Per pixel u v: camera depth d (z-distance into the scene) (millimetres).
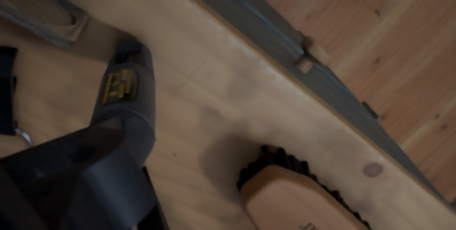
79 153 98
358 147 328
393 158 394
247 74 280
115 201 91
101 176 87
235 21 330
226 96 287
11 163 111
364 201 361
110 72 205
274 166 287
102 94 189
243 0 499
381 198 362
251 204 282
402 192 362
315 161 329
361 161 336
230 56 272
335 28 1073
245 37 287
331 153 327
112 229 91
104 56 259
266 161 319
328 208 296
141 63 223
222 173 321
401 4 1066
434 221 390
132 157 95
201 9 254
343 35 1087
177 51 264
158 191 320
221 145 307
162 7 249
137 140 163
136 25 252
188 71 273
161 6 248
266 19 520
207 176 320
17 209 62
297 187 282
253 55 274
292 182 281
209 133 300
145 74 209
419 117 1267
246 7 497
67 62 257
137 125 168
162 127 291
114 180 89
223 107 291
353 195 355
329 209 297
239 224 352
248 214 288
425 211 380
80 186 82
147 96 191
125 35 254
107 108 171
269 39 407
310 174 332
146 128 171
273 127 306
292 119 305
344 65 1134
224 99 288
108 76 203
